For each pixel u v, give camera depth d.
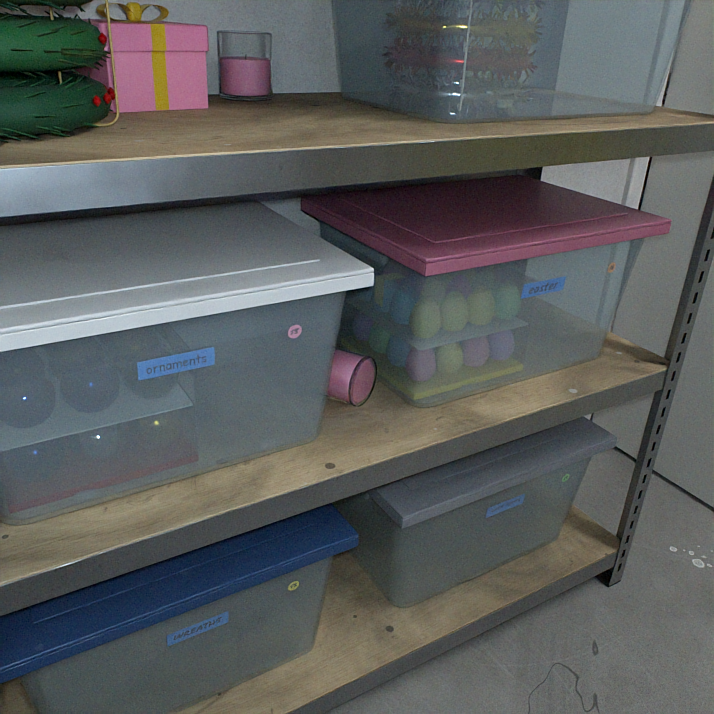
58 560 0.756
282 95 1.095
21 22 0.624
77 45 0.657
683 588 1.480
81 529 0.802
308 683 1.118
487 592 1.311
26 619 0.881
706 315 1.627
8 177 0.574
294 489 0.888
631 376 1.207
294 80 1.137
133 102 0.863
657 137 0.973
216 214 1.037
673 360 1.233
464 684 1.245
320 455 0.954
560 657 1.306
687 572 1.523
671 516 1.694
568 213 1.132
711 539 1.624
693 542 1.612
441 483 1.172
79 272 0.796
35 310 0.703
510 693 1.232
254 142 0.714
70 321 0.692
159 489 0.873
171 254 0.866
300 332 0.868
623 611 1.415
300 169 0.708
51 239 0.898
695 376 1.683
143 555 0.803
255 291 0.788
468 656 1.299
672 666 1.299
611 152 0.937
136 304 0.728
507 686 1.245
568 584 1.375
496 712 1.197
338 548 1.039
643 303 1.770
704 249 1.142
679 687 1.258
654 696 1.239
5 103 0.629
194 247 0.894
